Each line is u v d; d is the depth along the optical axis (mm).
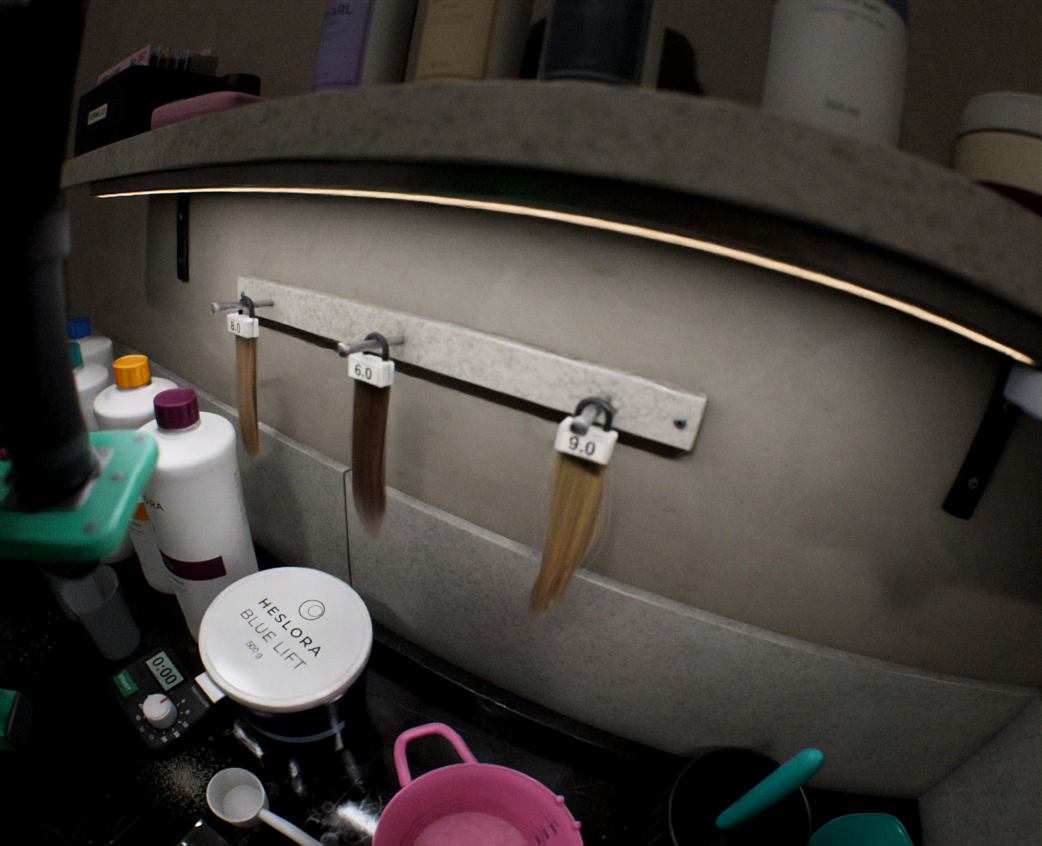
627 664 286
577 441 208
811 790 245
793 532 222
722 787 244
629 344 232
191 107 186
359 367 250
